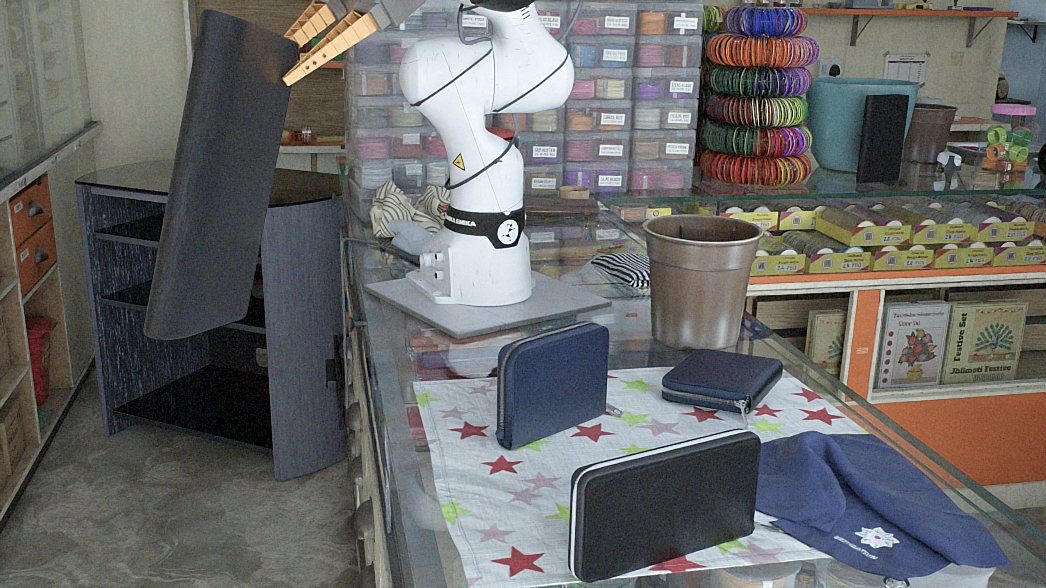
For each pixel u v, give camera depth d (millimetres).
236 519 2782
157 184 2995
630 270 1646
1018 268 2640
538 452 1050
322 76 3968
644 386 1231
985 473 2872
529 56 1414
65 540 2661
